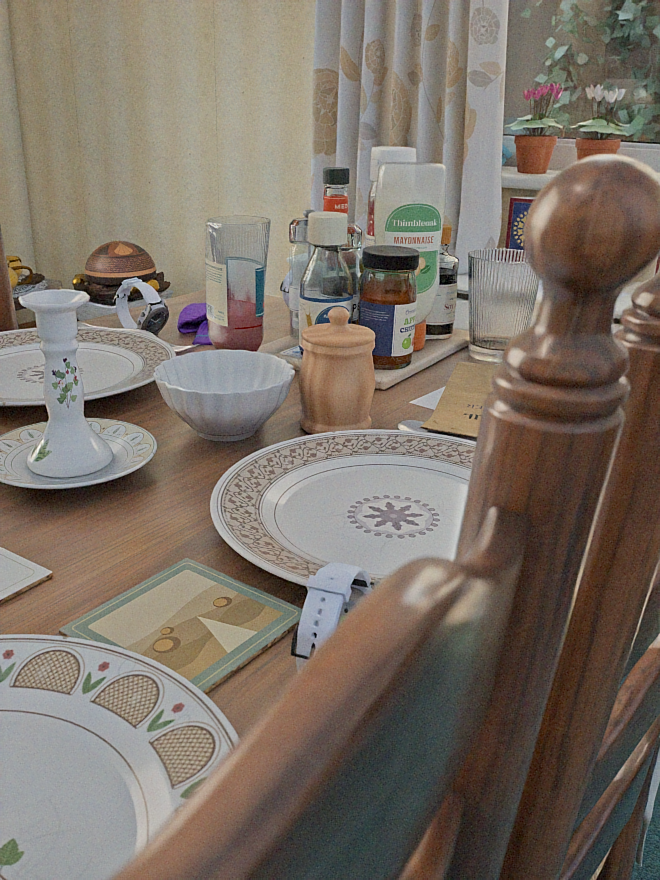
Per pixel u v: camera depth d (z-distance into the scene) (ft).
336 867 0.429
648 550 1.150
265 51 6.718
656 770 2.885
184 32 7.100
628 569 1.158
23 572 1.821
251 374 2.723
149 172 7.795
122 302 3.602
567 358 0.776
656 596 1.417
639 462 1.092
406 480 2.248
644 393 1.059
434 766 0.578
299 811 0.361
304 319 3.064
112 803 1.228
